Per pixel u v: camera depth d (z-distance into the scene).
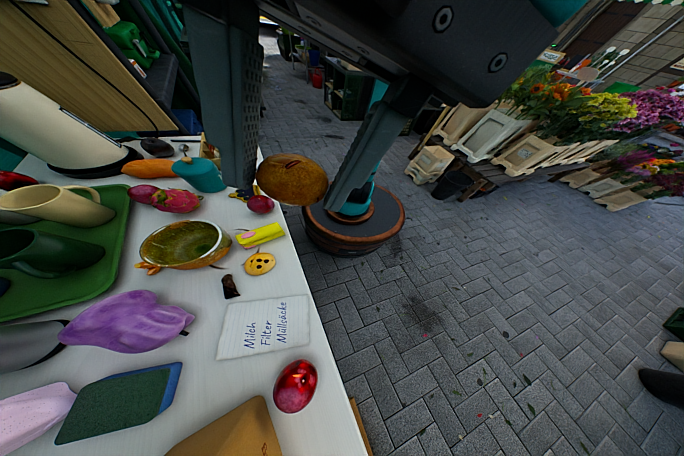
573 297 1.217
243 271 0.349
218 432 0.189
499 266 1.294
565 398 0.859
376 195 0.978
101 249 0.327
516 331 1.027
